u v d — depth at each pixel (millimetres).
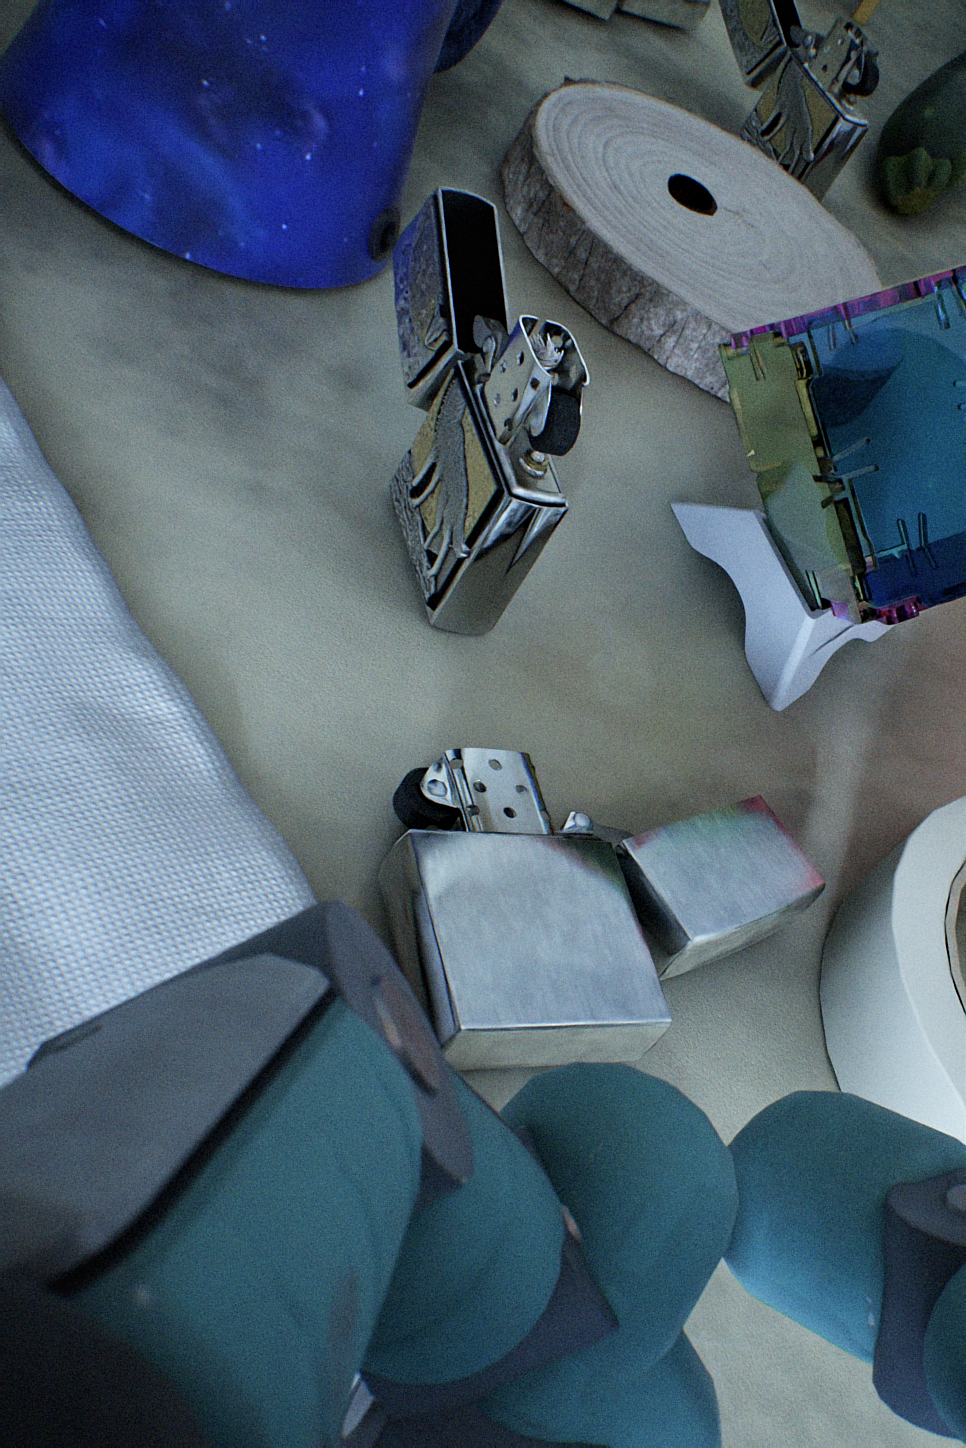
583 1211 112
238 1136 56
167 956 212
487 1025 221
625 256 388
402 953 232
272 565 278
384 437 319
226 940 219
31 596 239
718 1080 257
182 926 216
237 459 291
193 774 237
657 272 391
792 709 334
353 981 83
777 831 281
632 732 301
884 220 552
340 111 313
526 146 406
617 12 544
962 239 582
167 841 224
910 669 370
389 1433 107
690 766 304
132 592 257
